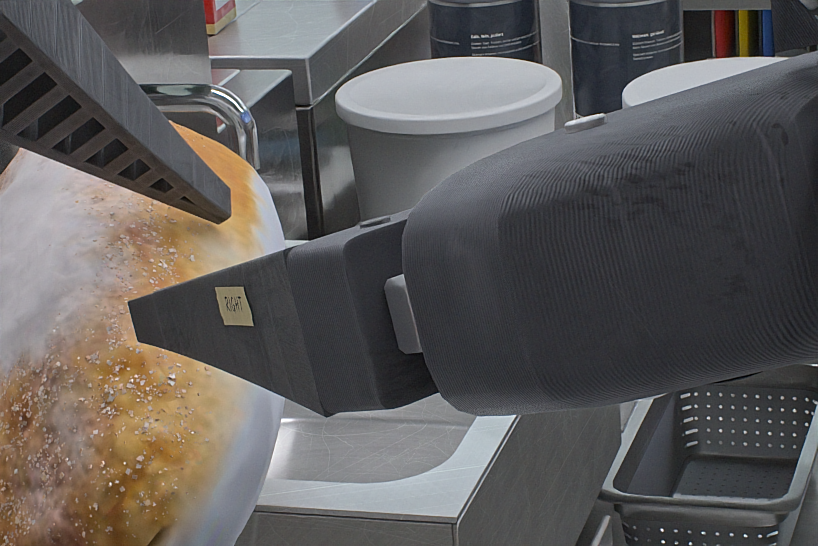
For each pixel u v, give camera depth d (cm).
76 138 42.7
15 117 41.4
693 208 27.3
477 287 27.5
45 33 40.0
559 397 27.6
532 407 28.0
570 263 27.2
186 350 35.5
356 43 207.5
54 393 42.0
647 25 199.5
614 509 192.7
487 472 125.4
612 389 27.6
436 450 156.9
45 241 44.5
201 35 170.0
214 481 40.9
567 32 260.2
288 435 161.2
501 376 27.7
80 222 44.6
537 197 27.3
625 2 198.6
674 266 27.3
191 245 44.8
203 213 45.1
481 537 124.4
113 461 40.7
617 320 27.3
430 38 208.3
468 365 27.9
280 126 188.3
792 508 185.9
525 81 183.1
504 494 129.2
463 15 203.4
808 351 27.9
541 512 138.2
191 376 41.7
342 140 204.1
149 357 41.8
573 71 204.9
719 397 217.3
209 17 203.8
